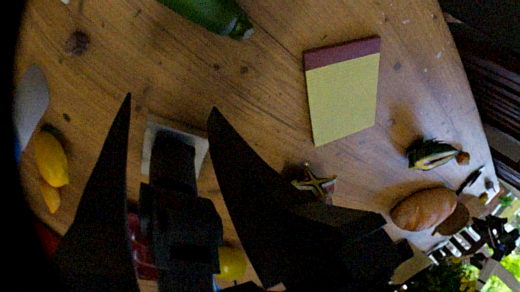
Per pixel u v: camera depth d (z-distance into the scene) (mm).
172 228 124
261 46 245
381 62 356
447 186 841
